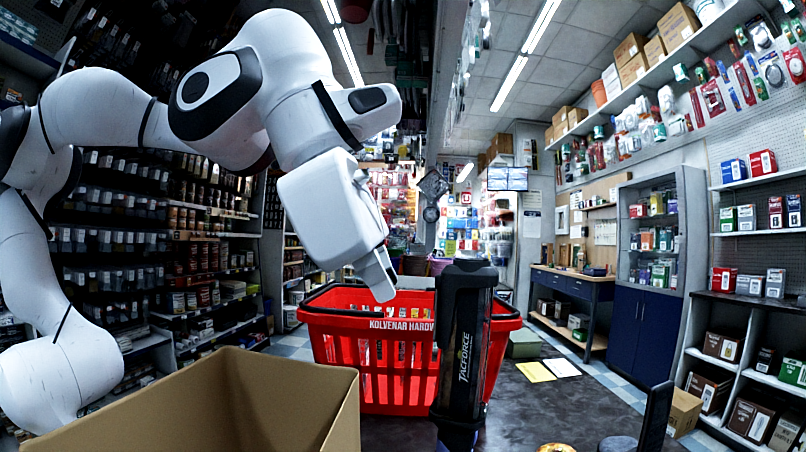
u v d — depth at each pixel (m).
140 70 1.223
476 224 6.586
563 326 3.196
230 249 2.622
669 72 1.574
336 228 0.166
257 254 2.717
